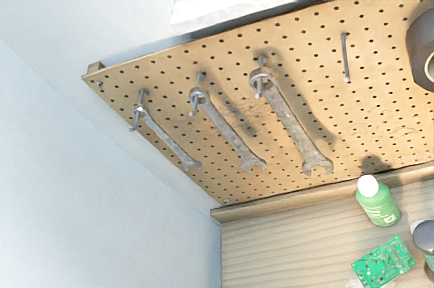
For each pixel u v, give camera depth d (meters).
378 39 0.713
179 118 0.806
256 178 0.983
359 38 0.707
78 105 0.784
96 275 0.738
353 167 0.989
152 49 0.708
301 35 0.690
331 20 0.674
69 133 0.761
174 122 0.813
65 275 0.671
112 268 0.781
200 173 0.948
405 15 0.681
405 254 0.988
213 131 0.845
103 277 0.753
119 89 0.733
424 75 0.672
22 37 0.650
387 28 0.698
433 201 1.052
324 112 0.836
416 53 0.640
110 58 0.710
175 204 1.028
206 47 0.687
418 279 0.978
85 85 0.749
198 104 0.710
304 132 0.788
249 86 0.763
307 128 0.867
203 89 0.697
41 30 0.647
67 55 0.693
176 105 0.779
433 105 0.854
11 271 0.571
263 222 1.122
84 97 0.771
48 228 0.664
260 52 0.708
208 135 0.852
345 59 0.661
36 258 0.624
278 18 0.661
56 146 0.724
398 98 0.828
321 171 0.988
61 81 0.734
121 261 0.809
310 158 0.842
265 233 1.107
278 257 1.072
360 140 0.915
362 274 0.988
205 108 0.723
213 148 0.885
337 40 0.706
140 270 0.854
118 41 0.686
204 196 1.068
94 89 0.725
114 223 0.819
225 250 1.109
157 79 0.726
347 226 1.070
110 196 0.827
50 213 0.676
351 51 0.727
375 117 0.863
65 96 0.763
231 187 1.002
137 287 0.831
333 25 0.682
